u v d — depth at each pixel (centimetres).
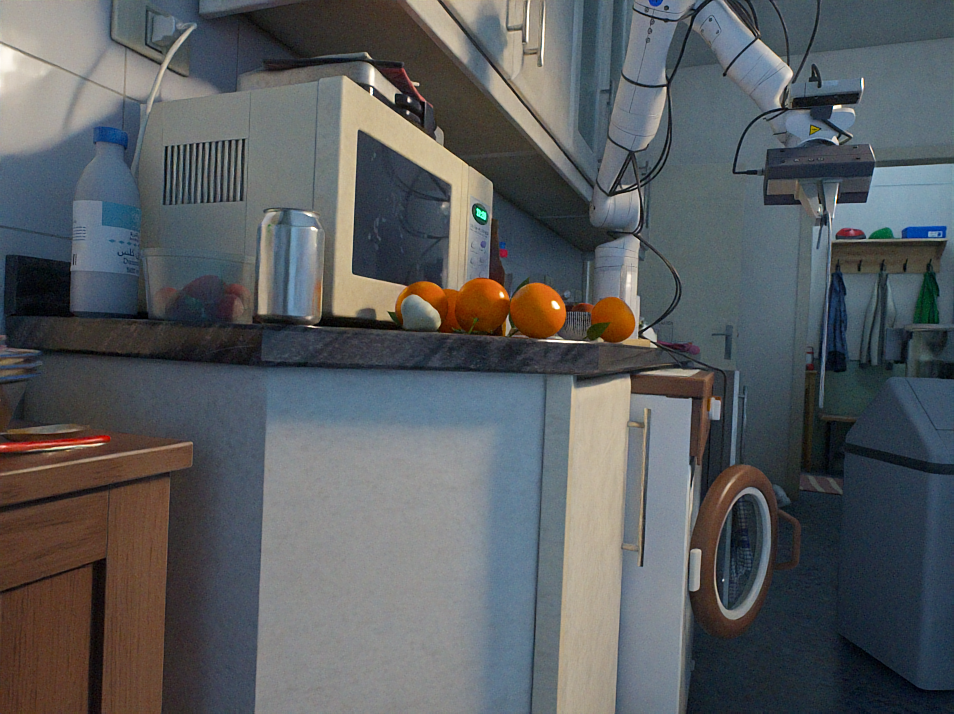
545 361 70.4
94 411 70.0
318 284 63.9
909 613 176.2
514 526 73.2
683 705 134.2
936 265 492.4
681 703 125.4
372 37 109.3
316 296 63.7
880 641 186.4
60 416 72.0
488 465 71.6
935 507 170.6
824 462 521.1
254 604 61.9
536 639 74.0
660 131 430.8
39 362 52.7
